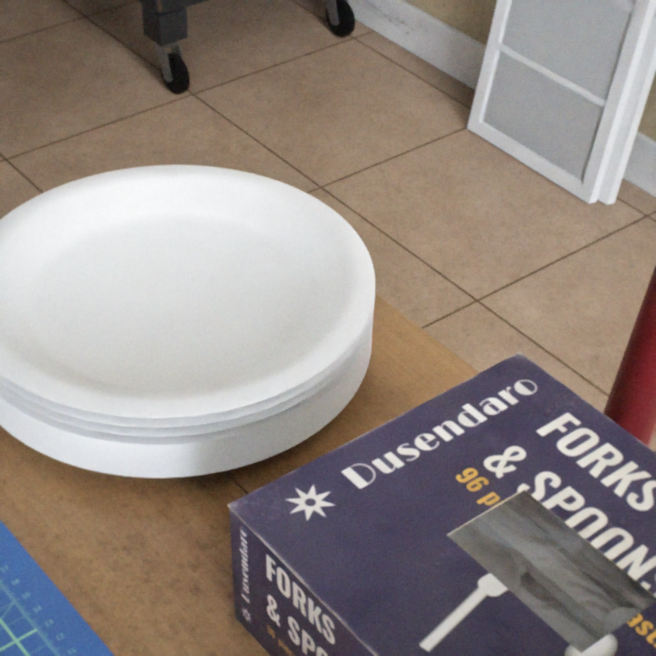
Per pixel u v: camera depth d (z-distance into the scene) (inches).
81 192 31.33
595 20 84.95
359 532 22.60
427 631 21.07
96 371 27.52
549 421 24.80
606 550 22.46
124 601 25.08
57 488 27.22
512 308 80.17
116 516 26.69
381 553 22.26
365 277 29.11
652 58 83.00
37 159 91.15
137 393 26.25
